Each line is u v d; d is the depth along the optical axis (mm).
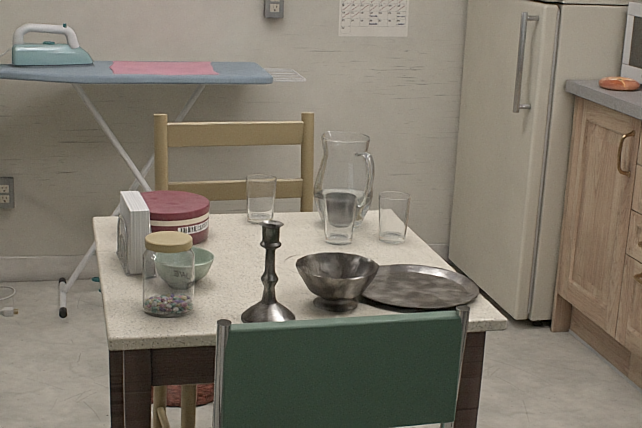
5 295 4013
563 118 3709
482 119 4133
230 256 2207
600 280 3541
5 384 3283
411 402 1673
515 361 3629
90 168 4117
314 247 2290
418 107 4362
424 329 1644
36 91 3992
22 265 4146
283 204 4340
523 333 3876
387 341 1632
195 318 1870
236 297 1979
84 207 4153
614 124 3425
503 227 3962
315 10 4154
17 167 4051
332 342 1608
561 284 3816
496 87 3994
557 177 3766
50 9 3923
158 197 2333
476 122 4193
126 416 1845
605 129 3498
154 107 4111
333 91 4260
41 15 3922
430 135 4407
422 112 4371
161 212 2222
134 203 2084
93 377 3362
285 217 2500
